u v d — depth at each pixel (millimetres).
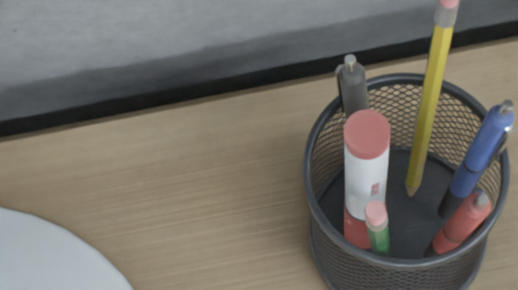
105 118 633
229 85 702
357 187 507
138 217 610
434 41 477
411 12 657
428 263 492
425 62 626
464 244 493
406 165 606
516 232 593
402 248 592
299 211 605
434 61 488
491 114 471
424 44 698
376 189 510
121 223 610
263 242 601
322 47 677
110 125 628
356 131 469
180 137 623
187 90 698
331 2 629
